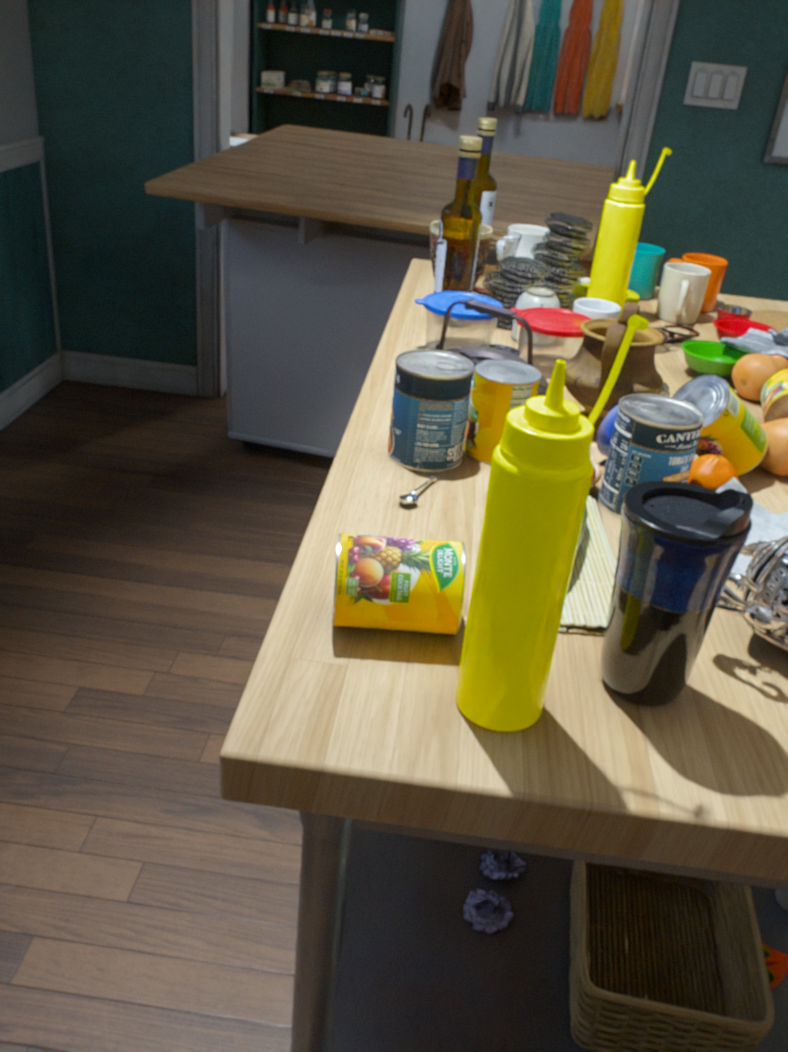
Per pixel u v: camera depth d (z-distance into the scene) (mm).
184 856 1595
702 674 747
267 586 2352
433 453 1021
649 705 701
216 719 1903
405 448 1025
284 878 1574
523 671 636
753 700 723
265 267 2637
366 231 2565
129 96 2961
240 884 1555
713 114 2817
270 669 702
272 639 735
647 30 2729
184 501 2704
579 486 574
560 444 558
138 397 3356
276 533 2590
